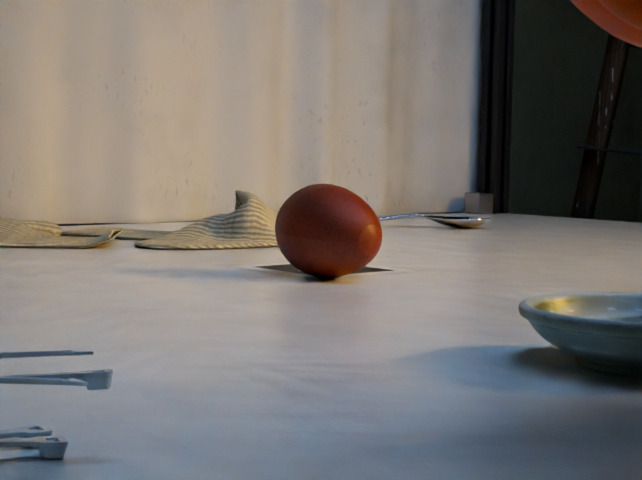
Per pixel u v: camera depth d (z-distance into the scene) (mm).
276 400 383
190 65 1267
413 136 1529
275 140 1362
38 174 1160
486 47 1552
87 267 781
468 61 1563
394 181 1499
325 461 309
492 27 1551
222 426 346
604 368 439
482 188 1568
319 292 671
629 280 767
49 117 1171
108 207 1218
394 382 416
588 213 1763
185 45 1259
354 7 1425
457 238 1104
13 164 1144
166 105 1245
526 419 362
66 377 301
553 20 2271
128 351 468
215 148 1309
